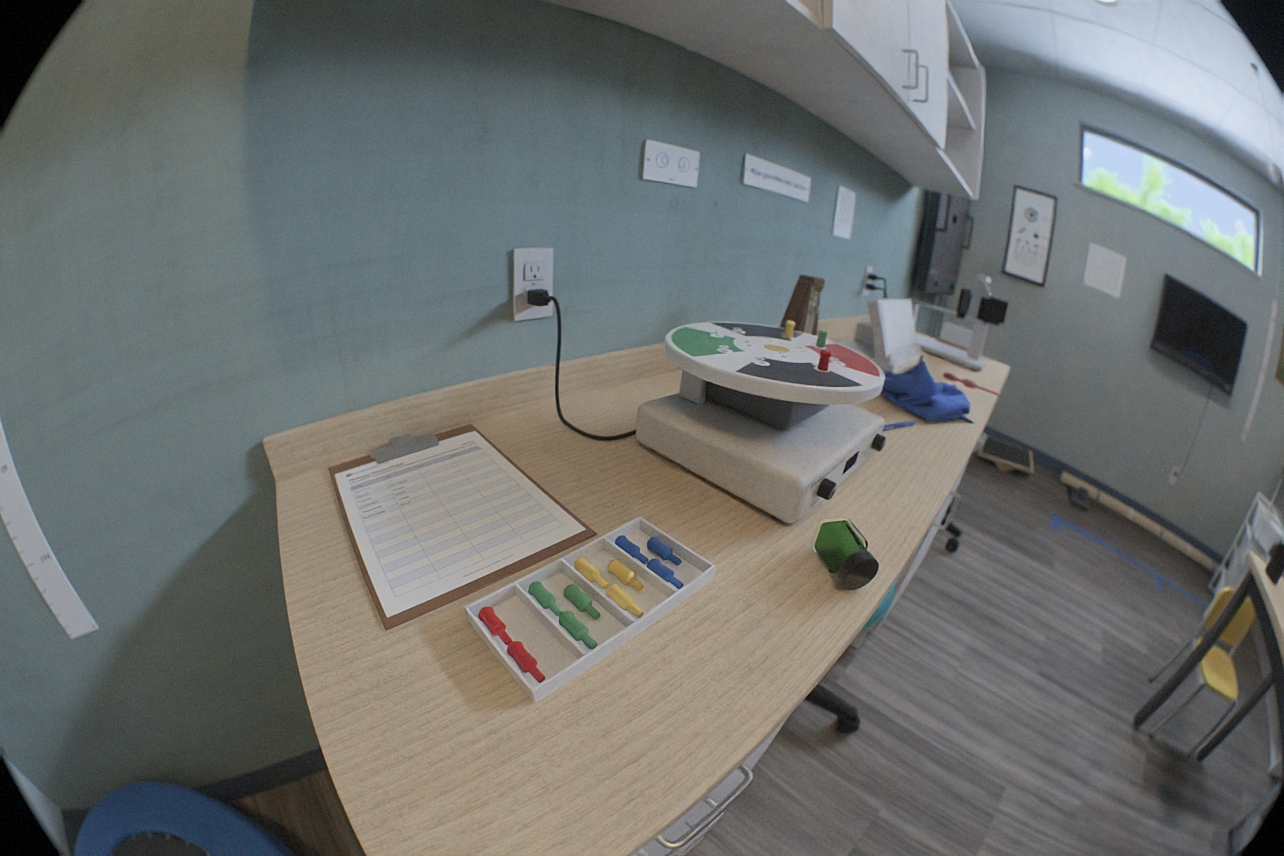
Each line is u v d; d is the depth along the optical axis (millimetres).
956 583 1394
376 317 510
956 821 620
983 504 1891
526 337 688
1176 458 1469
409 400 573
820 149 1001
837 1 409
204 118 223
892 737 879
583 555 410
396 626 314
